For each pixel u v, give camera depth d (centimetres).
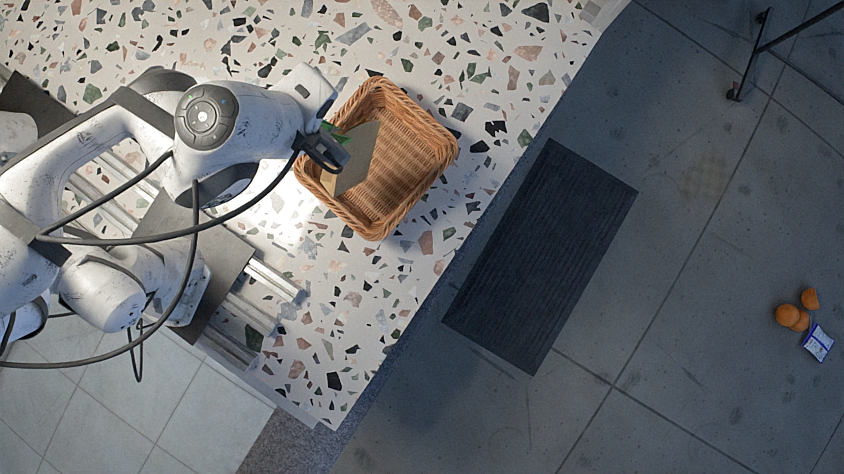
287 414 179.8
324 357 111.1
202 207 52.7
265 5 114.0
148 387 180.6
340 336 111.2
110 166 108.6
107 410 180.2
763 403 179.8
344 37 113.7
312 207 112.3
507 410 180.0
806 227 182.3
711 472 178.9
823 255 181.9
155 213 107.6
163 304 98.2
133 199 112.4
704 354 180.6
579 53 113.5
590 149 183.4
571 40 113.6
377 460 179.4
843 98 184.3
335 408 110.7
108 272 71.4
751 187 182.9
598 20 109.9
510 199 182.8
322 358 111.1
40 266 41.0
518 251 181.3
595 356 180.7
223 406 180.3
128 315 71.7
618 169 183.2
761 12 182.3
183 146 44.9
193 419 180.1
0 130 97.0
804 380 180.1
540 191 182.1
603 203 182.1
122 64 113.6
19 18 114.2
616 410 179.9
